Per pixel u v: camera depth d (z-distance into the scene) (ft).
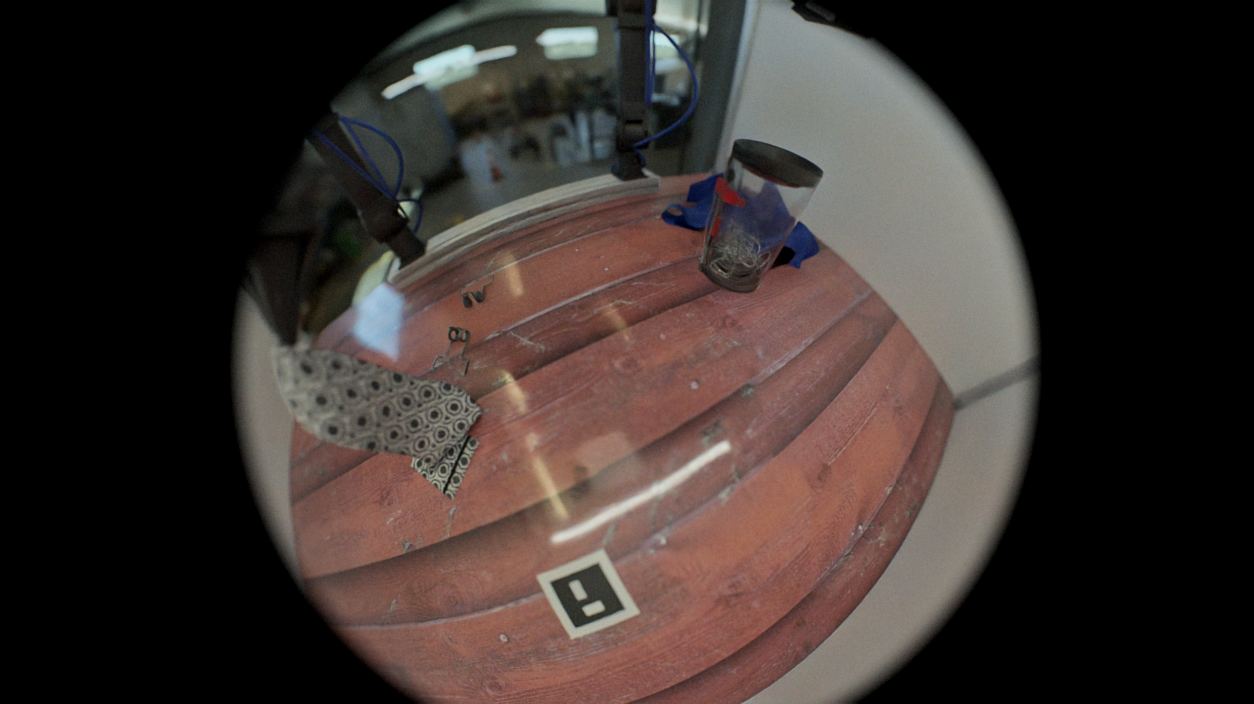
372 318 1.059
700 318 1.022
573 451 0.758
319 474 0.579
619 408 0.831
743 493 0.690
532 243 1.298
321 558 0.373
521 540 0.610
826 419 0.801
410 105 4.599
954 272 0.633
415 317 1.043
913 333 1.035
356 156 0.436
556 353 0.933
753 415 0.818
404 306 1.090
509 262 1.217
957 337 0.729
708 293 1.095
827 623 0.421
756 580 0.547
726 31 1.298
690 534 0.634
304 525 0.416
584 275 1.146
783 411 0.822
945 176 0.430
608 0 0.379
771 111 1.107
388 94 9.427
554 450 0.757
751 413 0.821
